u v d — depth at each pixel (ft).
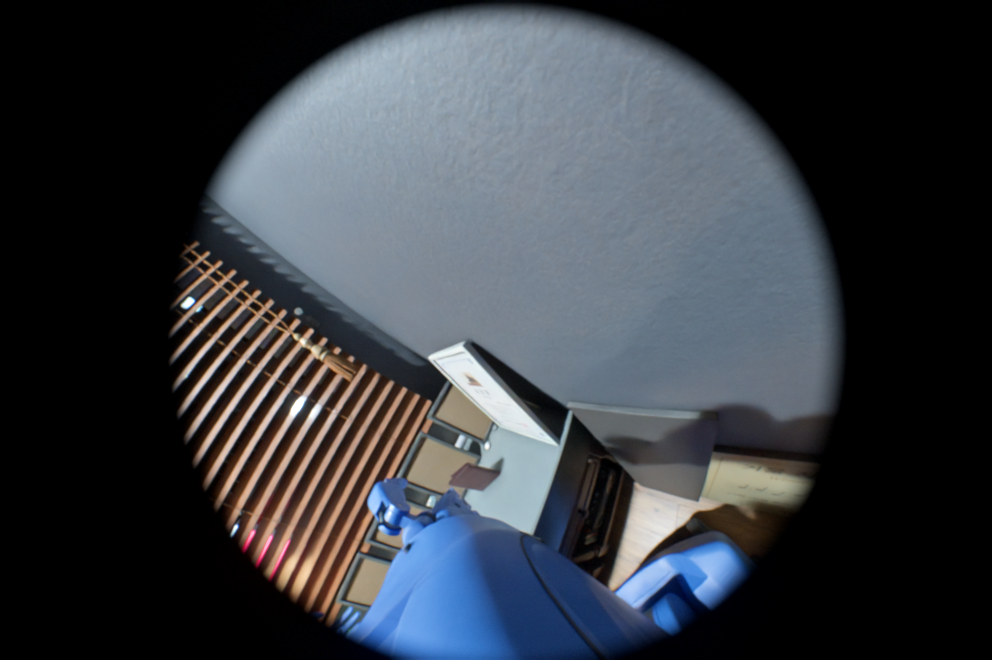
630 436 0.979
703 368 0.386
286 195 0.432
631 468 1.542
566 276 0.365
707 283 0.231
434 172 0.266
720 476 0.930
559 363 0.722
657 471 1.248
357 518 1.191
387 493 0.315
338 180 0.328
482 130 0.190
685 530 1.371
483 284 0.498
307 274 1.289
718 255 0.192
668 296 0.290
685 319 0.308
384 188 0.322
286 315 1.207
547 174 0.218
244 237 0.961
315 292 1.389
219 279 0.791
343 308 1.553
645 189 0.181
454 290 0.581
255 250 1.032
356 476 1.258
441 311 0.757
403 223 0.401
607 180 0.194
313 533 0.937
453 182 0.274
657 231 0.216
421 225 0.389
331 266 0.854
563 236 0.294
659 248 0.233
